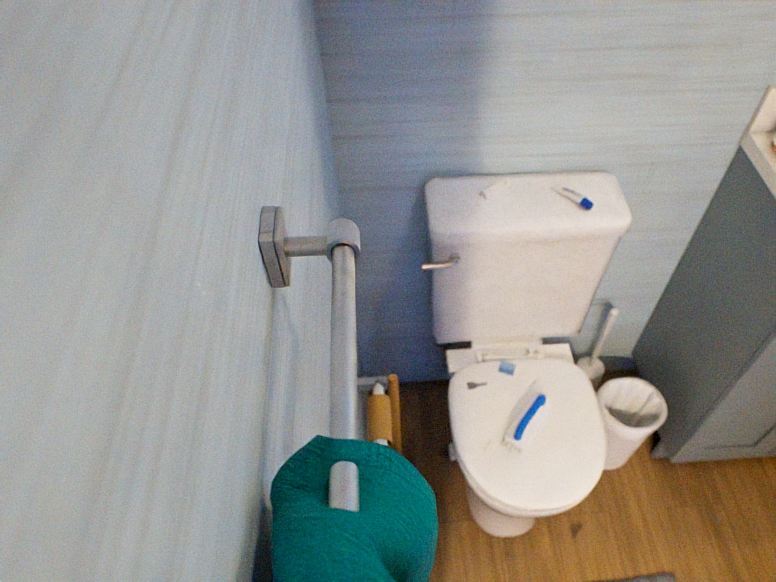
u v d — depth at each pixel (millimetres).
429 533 355
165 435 229
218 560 285
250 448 361
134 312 208
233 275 346
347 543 296
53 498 152
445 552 1574
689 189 1314
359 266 1444
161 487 222
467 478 1260
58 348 159
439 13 970
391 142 1164
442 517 1630
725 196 1284
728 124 1183
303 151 704
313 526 300
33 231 151
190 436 256
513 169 1237
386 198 1277
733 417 1435
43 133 158
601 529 1612
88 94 184
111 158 197
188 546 246
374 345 1718
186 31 286
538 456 1232
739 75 1097
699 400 1445
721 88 1116
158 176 238
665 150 1224
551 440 1254
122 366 196
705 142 1214
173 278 248
